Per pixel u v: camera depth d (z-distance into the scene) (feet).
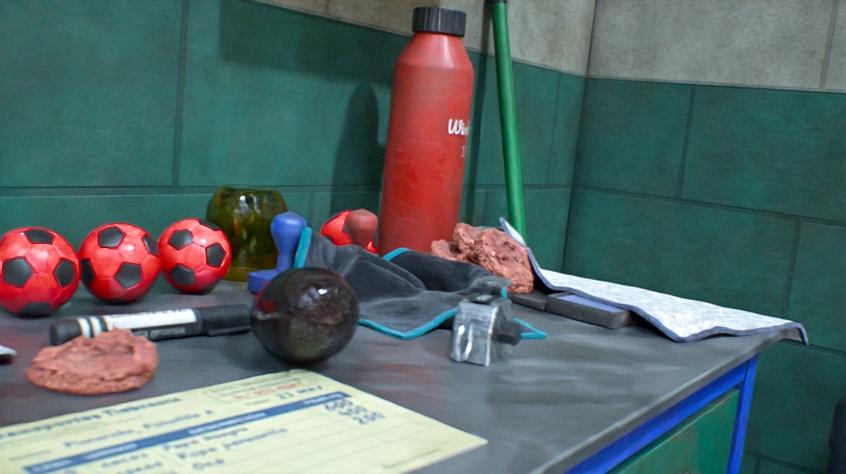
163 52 2.680
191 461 1.280
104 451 1.284
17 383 1.542
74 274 1.972
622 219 5.020
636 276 4.992
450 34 3.155
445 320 2.252
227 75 2.902
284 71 3.112
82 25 2.445
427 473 1.334
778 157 4.492
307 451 1.361
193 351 1.843
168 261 2.300
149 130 2.688
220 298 2.356
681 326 2.452
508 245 2.869
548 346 2.198
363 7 3.400
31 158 2.389
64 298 1.970
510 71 4.052
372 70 3.510
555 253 5.176
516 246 2.883
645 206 4.933
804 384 4.489
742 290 4.644
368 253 2.638
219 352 1.855
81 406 1.464
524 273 2.826
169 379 1.648
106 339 1.711
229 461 1.294
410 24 3.660
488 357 1.943
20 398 1.472
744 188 4.603
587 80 5.093
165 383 1.623
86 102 2.496
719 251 4.703
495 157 4.417
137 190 2.689
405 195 3.175
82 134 2.503
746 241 4.615
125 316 1.836
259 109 3.046
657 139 4.866
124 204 2.660
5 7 2.260
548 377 1.921
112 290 2.104
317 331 1.691
